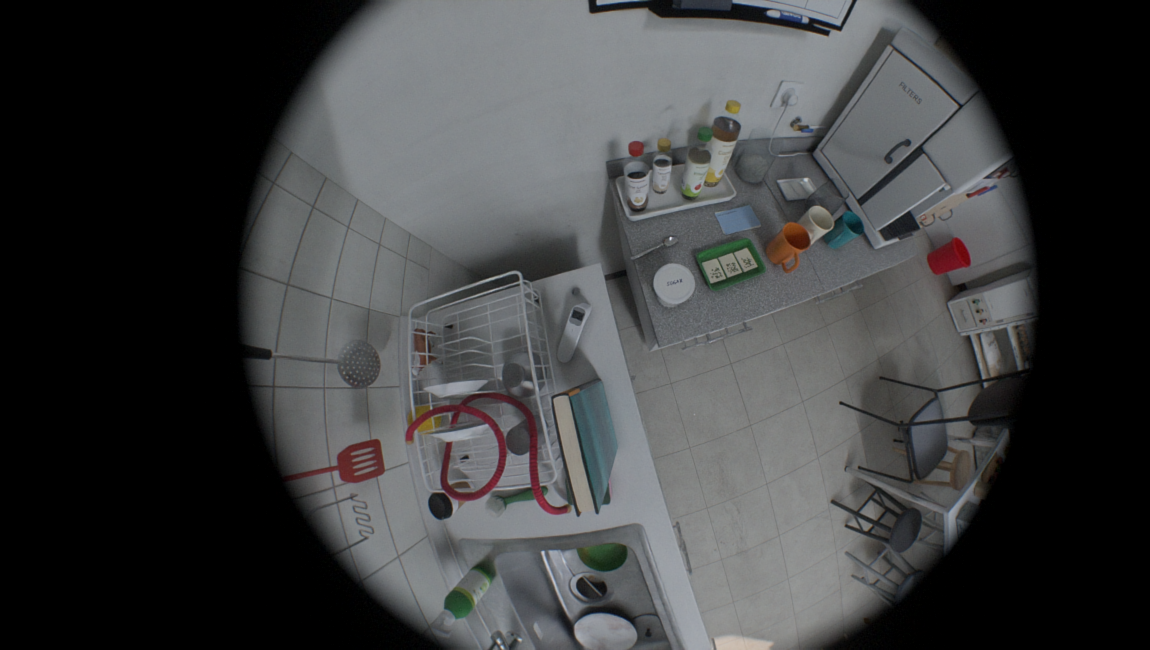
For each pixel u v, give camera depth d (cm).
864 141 47.7
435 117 33.8
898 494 66.2
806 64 40.1
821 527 95.9
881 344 129.6
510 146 47.5
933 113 26.8
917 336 129.4
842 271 55.9
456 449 41.9
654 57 36.9
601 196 74.9
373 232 44.3
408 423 39.4
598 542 38.0
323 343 27.4
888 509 79.4
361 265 39.8
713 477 111.5
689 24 31.2
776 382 126.4
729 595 85.7
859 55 35.7
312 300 26.4
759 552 94.6
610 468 33.5
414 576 23.8
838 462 108.5
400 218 51.9
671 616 31.0
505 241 81.2
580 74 37.1
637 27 30.6
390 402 39.9
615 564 46.3
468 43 24.7
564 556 50.3
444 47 23.4
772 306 53.4
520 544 37.2
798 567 88.1
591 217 84.1
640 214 58.4
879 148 44.2
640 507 40.8
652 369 131.1
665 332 52.2
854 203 58.9
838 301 140.4
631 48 34.4
